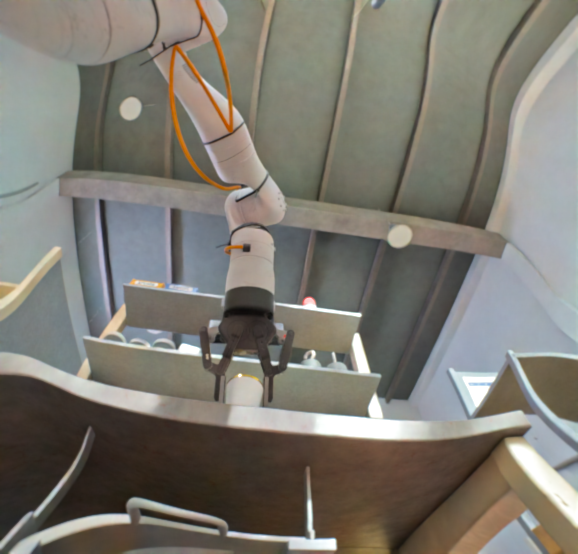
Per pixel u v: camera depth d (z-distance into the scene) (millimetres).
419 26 5919
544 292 5721
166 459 373
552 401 1222
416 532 520
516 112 6501
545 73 6145
